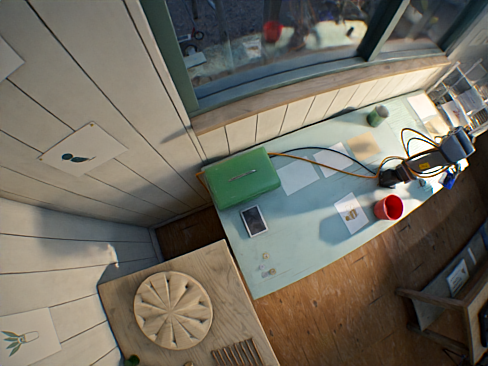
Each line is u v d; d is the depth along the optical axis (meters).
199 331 0.602
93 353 0.477
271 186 0.721
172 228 1.532
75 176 0.511
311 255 0.730
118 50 0.267
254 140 0.829
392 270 1.390
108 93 0.335
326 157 0.831
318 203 0.782
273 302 1.372
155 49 0.300
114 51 0.265
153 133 0.520
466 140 0.377
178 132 0.567
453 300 0.775
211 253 0.703
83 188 0.589
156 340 0.590
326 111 0.830
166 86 0.393
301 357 1.242
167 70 0.366
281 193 0.796
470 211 1.478
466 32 0.492
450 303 0.774
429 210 1.508
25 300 0.344
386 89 0.819
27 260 0.410
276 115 0.704
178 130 0.559
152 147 0.581
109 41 0.244
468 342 0.607
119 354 0.586
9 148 0.287
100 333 0.562
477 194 1.524
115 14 0.210
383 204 0.679
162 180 0.818
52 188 0.496
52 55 0.206
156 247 1.429
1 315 0.250
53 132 0.335
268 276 0.714
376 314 1.300
